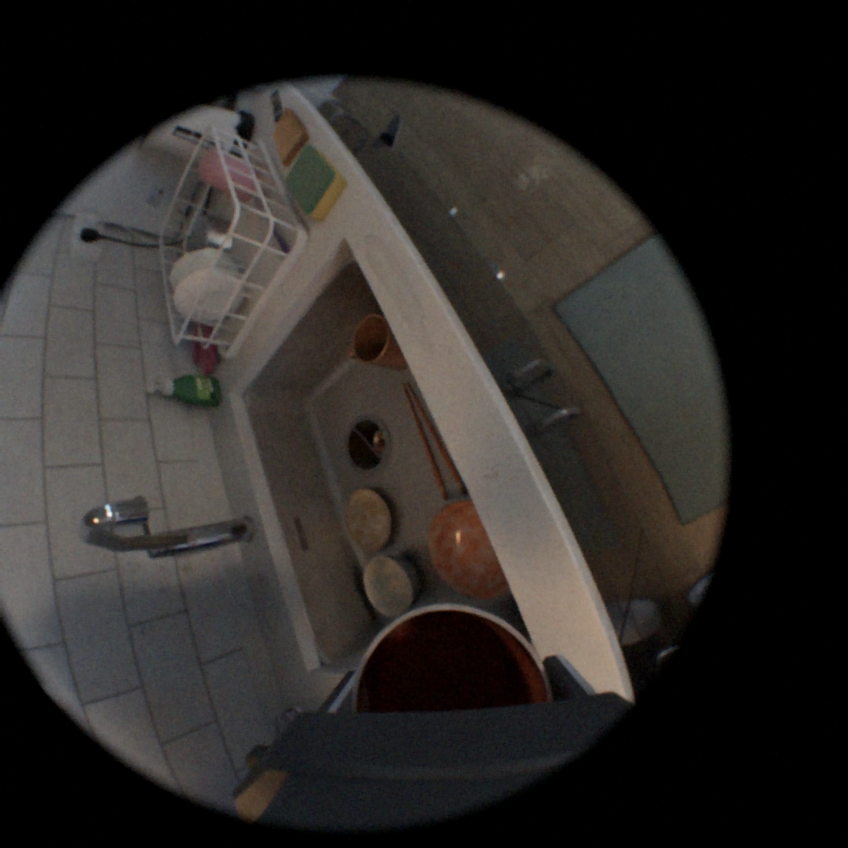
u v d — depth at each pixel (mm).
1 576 413
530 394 508
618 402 883
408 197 686
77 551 507
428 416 586
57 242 704
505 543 305
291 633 567
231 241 670
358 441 755
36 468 514
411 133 1317
